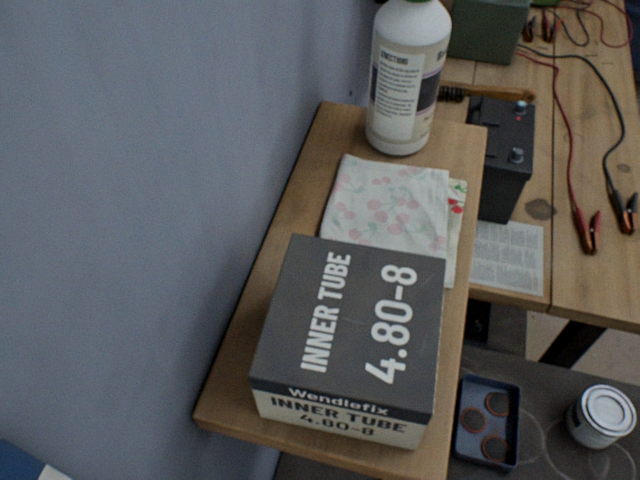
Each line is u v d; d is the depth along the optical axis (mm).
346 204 482
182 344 338
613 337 1864
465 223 475
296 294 346
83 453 246
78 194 203
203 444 425
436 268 357
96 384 245
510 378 886
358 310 339
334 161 523
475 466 804
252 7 336
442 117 1279
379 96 475
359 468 362
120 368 264
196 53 274
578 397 866
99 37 196
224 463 503
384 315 336
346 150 532
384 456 357
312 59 513
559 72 1380
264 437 366
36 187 180
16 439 197
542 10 1556
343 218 473
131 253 252
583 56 1420
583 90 1335
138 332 275
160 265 284
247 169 392
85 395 238
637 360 1812
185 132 281
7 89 160
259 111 391
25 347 192
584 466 803
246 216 413
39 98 173
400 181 502
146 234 262
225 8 297
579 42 1458
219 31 296
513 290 987
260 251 459
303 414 347
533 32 1454
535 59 1394
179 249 304
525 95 1288
